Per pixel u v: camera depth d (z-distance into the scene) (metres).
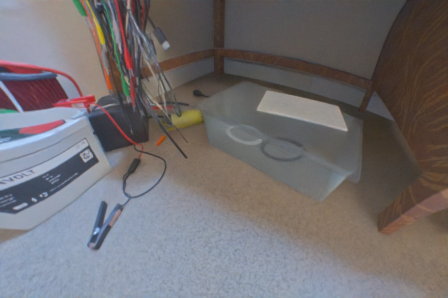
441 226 0.261
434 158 0.188
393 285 0.189
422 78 0.255
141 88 0.303
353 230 0.268
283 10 0.636
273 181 0.359
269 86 0.821
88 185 0.294
